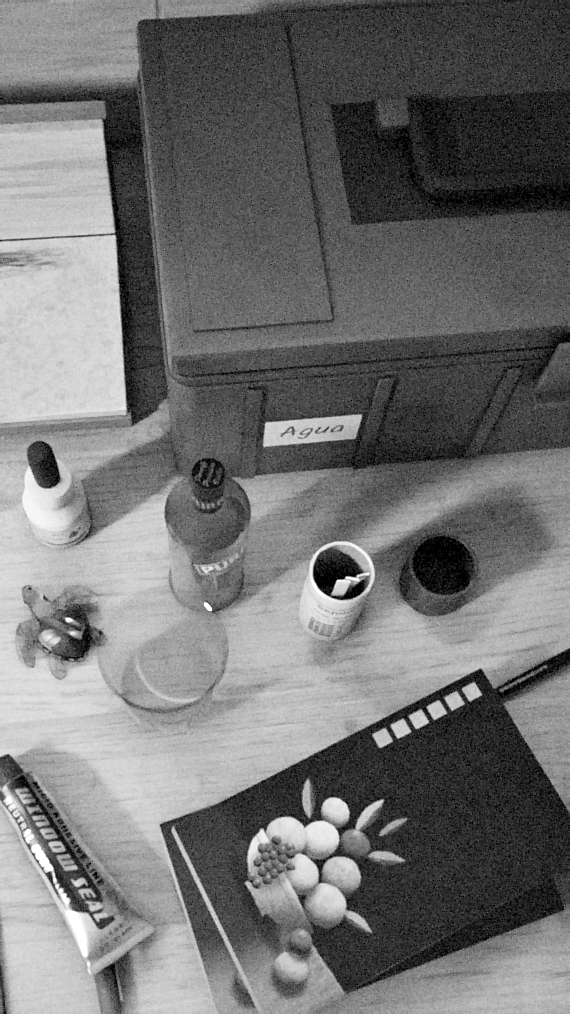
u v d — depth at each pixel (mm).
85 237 697
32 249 692
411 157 560
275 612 638
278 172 560
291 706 619
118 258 703
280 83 581
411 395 588
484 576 653
